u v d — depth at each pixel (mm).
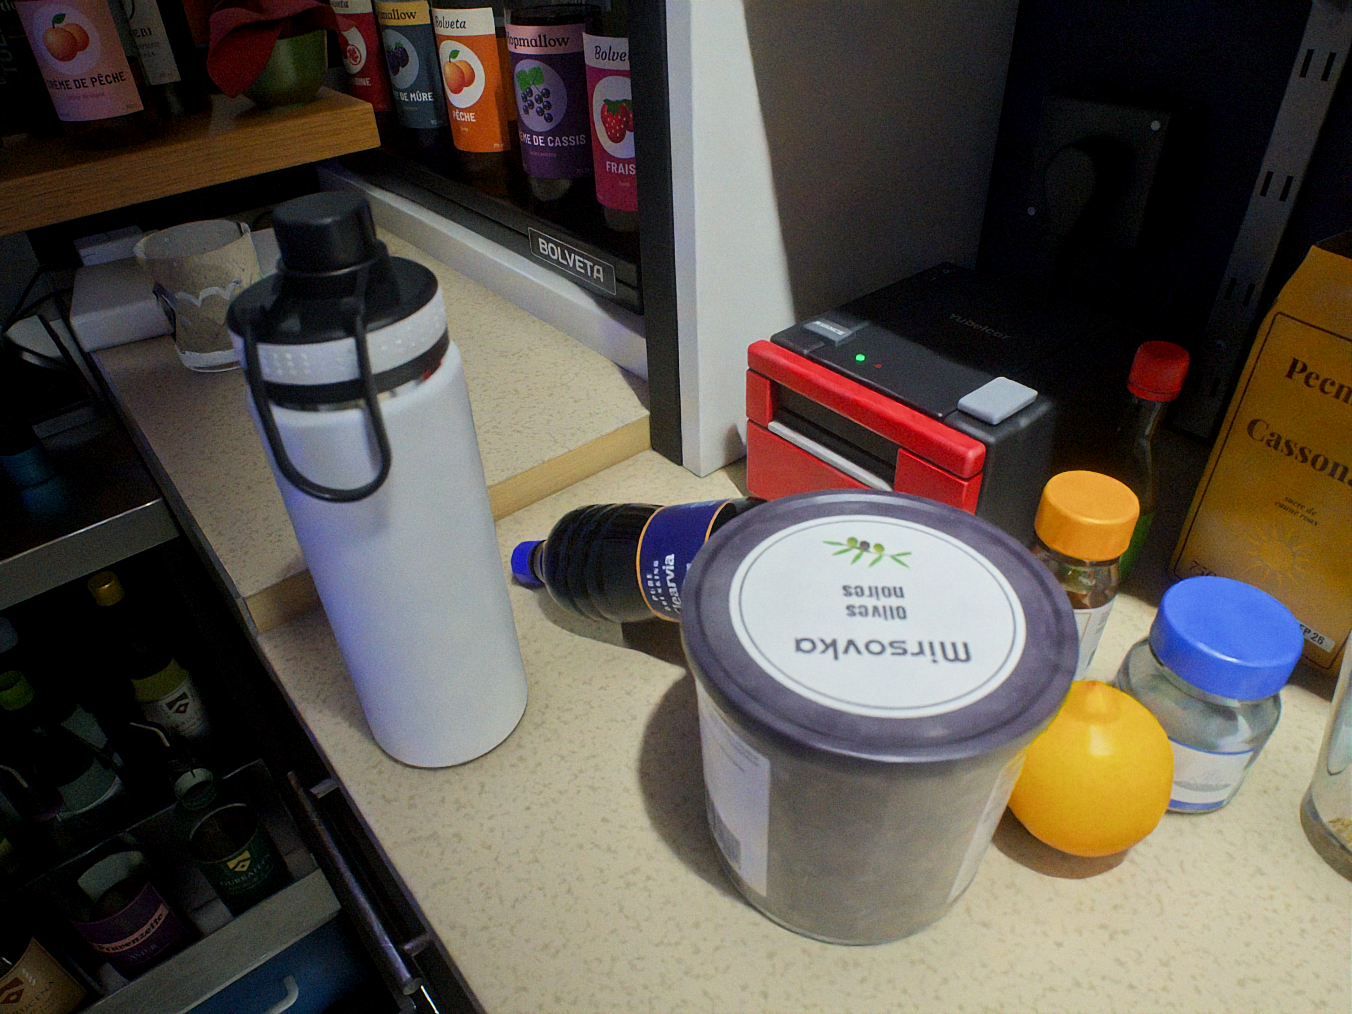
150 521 631
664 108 448
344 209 283
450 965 353
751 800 295
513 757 403
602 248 630
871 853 283
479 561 350
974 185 620
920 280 548
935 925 334
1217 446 431
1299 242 492
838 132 508
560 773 395
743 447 586
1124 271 581
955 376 450
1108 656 440
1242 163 498
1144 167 500
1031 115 586
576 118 655
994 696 264
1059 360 460
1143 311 582
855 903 305
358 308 266
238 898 897
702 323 508
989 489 422
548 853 364
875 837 277
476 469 338
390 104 897
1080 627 389
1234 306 525
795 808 280
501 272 731
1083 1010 306
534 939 334
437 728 379
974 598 299
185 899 957
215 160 743
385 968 1109
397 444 297
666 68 437
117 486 643
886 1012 309
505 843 368
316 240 279
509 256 732
